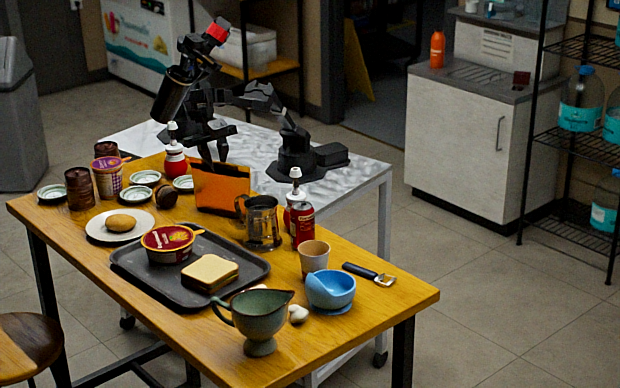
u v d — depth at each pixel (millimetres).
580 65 3987
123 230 2340
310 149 2881
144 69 6023
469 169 4187
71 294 3842
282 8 5619
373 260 2196
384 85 6287
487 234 4248
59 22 6143
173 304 2035
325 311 1990
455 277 3897
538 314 3619
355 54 5847
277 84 5921
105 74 6522
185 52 2671
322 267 2068
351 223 4384
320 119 5664
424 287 2077
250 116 5431
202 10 5701
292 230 2228
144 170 2673
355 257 2212
